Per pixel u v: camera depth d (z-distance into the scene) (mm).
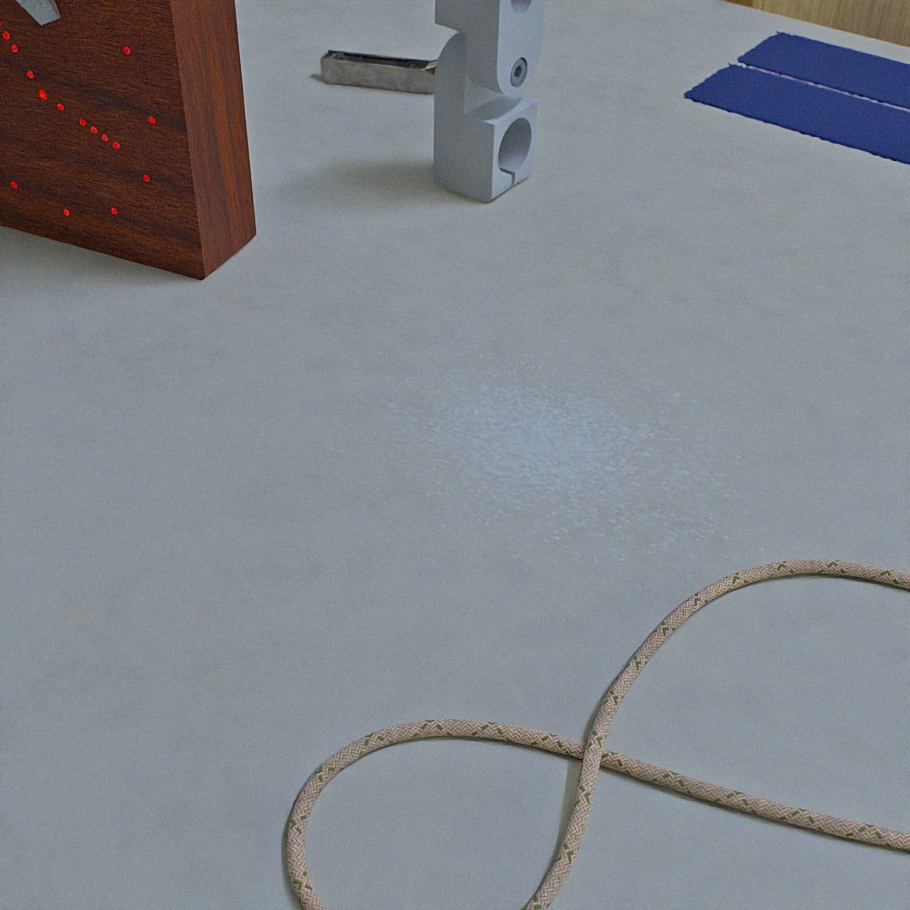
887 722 384
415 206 633
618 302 567
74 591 418
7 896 331
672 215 633
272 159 669
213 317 549
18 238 598
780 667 400
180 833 347
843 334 552
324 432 488
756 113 730
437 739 375
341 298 564
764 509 459
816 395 516
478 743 374
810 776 368
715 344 543
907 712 387
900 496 467
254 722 378
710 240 614
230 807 354
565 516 454
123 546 436
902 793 364
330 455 477
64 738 371
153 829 348
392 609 416
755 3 900
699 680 395
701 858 345
